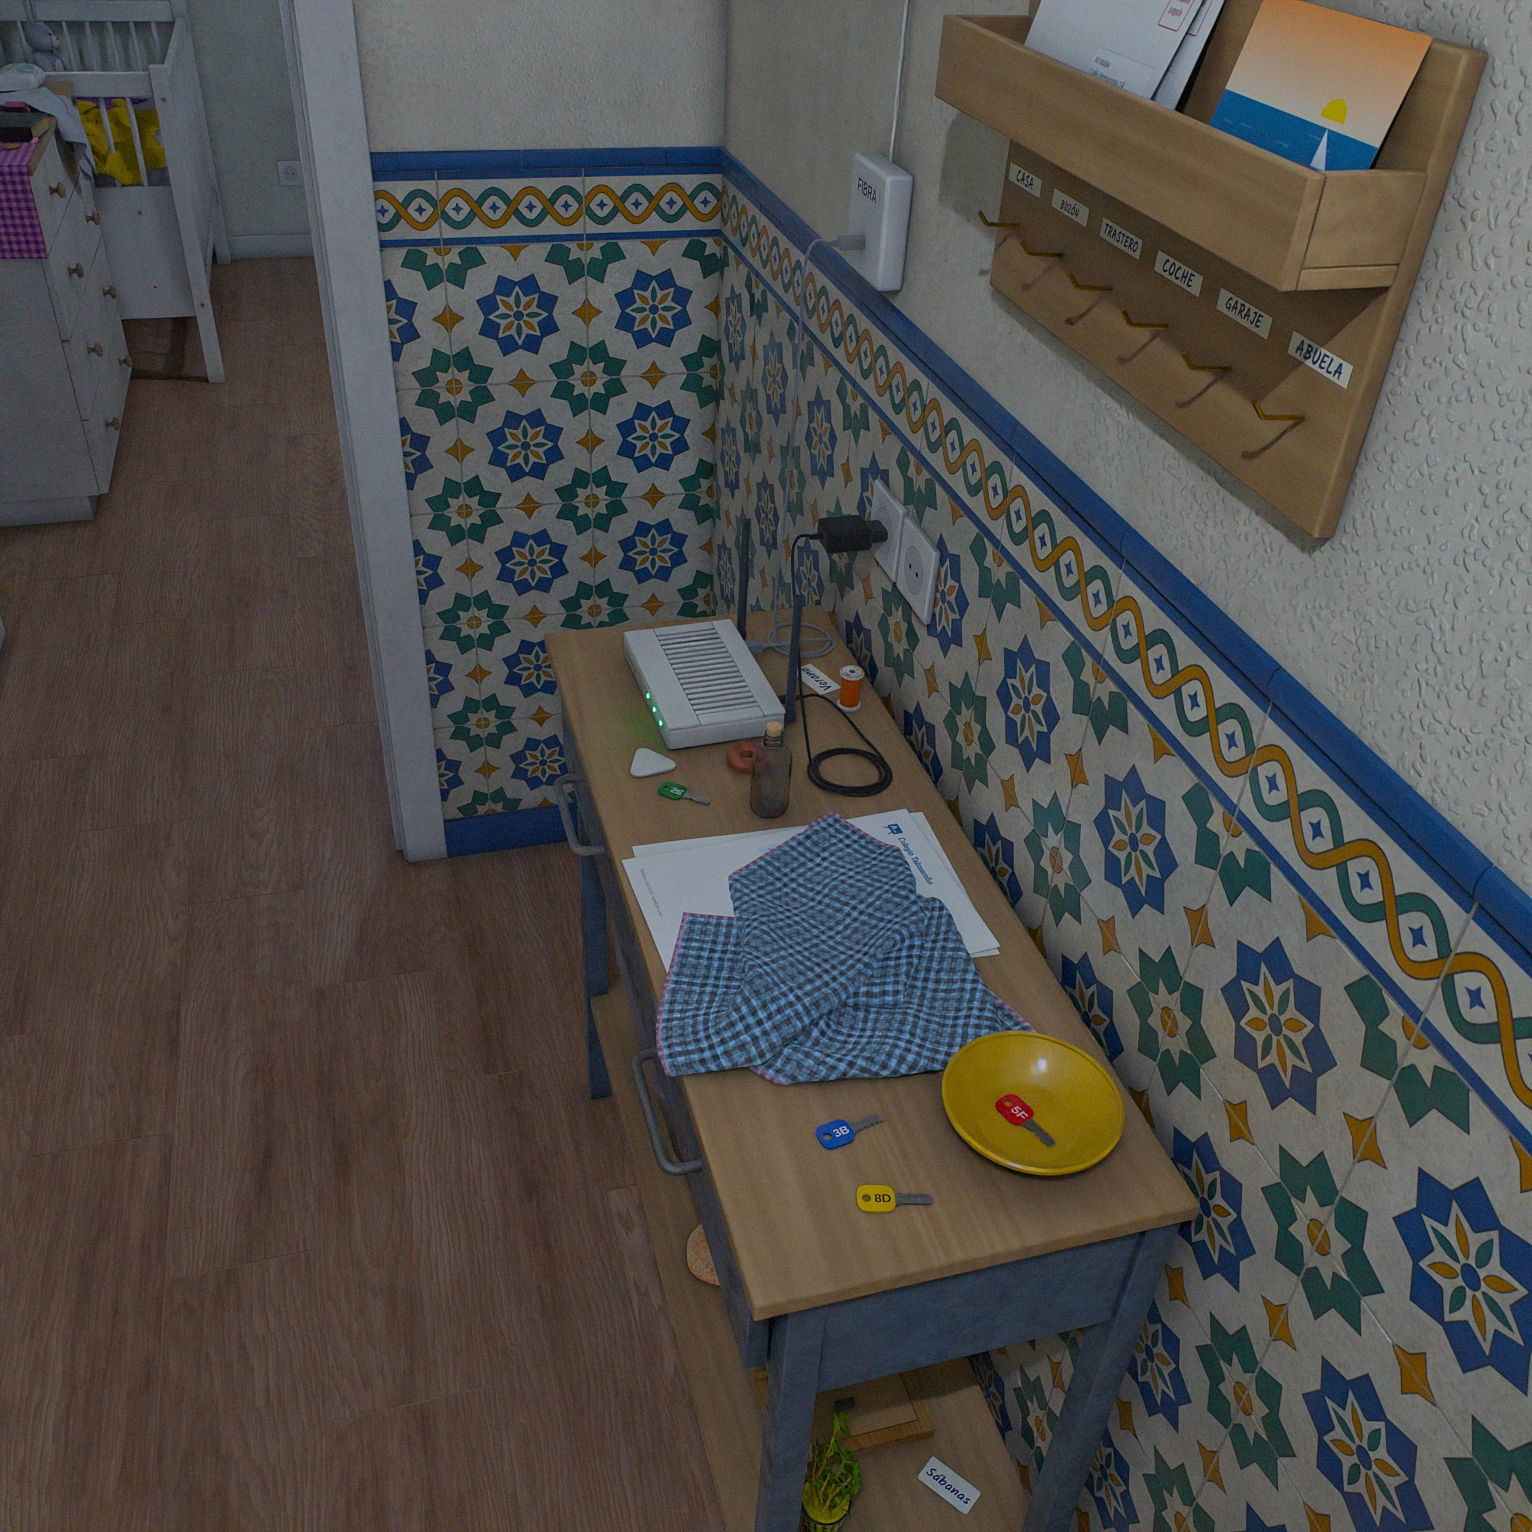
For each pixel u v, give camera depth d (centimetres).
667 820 138.8
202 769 273.4
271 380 434.2
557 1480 165.5
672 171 196.6
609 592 233.3
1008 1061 112.8
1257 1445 104.0
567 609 233.0
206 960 231.7
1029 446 117.7
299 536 352.7
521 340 204.7
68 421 338.3
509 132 187.9
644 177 196.0
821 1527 137.6
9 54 473.2
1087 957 120.5
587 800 155.9
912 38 131.1
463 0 177.4
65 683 295.2
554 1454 168.0
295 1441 167.9
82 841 254.5
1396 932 82.0
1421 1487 86.3
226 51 489.8
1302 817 89.2
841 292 157.9
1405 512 77.0
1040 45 101.1
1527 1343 76.1
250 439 398.3
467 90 183.5
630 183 196.0
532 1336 180.2
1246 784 94.7
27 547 341.7
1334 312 78.3
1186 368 92.7
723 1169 105.2
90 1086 209.5
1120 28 91.4
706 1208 115.7
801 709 149.1
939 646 143.5
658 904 128.4
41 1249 187.1
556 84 186.0
